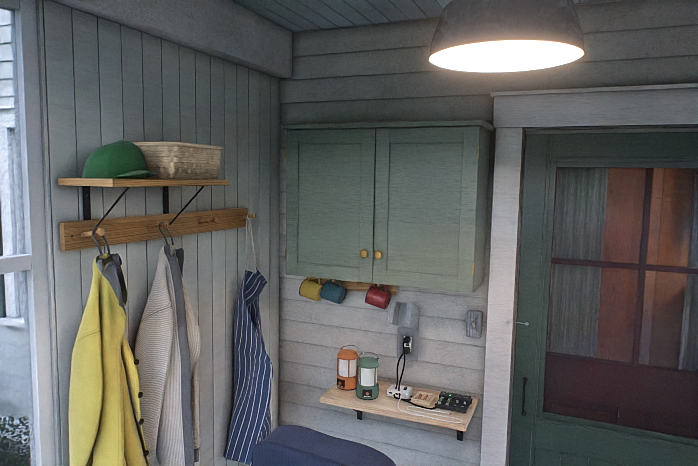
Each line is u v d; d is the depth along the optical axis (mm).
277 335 2579
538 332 2085
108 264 1426
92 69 1526
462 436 2268
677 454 1933
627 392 1999
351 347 2445
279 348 2604
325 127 2107
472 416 2259
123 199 1657
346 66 2334
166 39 1785
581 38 992
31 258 1399
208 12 1875
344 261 2148
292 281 2544
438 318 2278
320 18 2195
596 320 2019
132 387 1534
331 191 2142
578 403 2230
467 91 2139
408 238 2034
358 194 2098
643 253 1937
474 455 2265
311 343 2525
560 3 956
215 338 2128
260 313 2426
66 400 1510
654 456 1963
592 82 1962
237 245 2233
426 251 2011
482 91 2116
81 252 1527
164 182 1534
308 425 2573
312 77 2399
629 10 1898
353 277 2131
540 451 2131
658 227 4895
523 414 2105
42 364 1445
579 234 2224
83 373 1434
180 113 1869
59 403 1493
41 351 1440
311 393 2555
